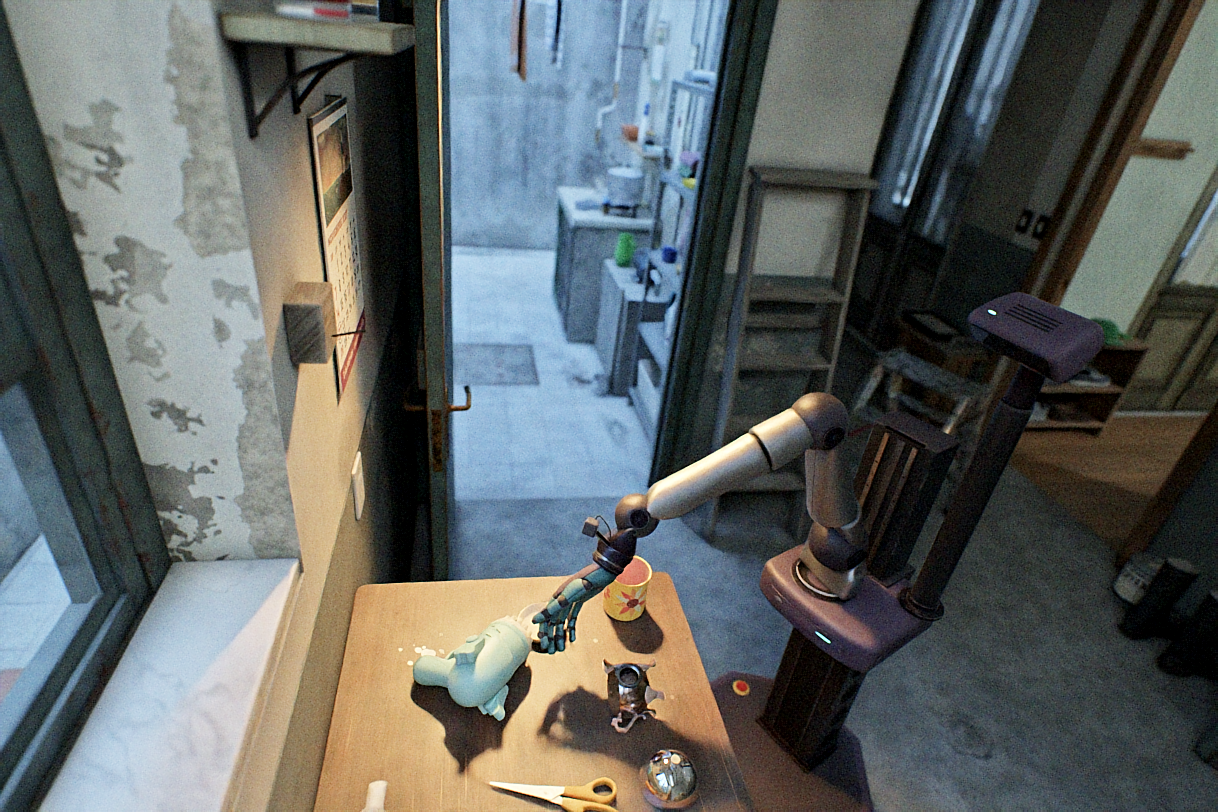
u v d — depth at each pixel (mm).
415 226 2322
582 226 4171
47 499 711
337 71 1131
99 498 697
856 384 4426
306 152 914
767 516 3082
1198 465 2661
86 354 666
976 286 3841
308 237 926
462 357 4229
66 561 754
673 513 1103
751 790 1674
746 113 2300
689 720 1123
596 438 3534
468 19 5329
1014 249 3574
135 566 772
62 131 601
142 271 673
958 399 2647
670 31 4096
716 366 2825
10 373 574
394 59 2008
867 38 2251
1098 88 3100
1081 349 968
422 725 1070
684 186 2895
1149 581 2688
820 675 1619
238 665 735
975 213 3851
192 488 811
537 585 1362
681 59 3885
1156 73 2902
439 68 1314
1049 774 2070
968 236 3902
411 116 2143
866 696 2260
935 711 2233
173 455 784
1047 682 2385
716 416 2765
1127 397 4375
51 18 559
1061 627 2632
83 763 628
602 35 5534
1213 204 7294
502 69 5548
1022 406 1104
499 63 5522
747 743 1786
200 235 664
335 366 1115
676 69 3978
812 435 1096
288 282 823
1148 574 2683
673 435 2979
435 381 1601
